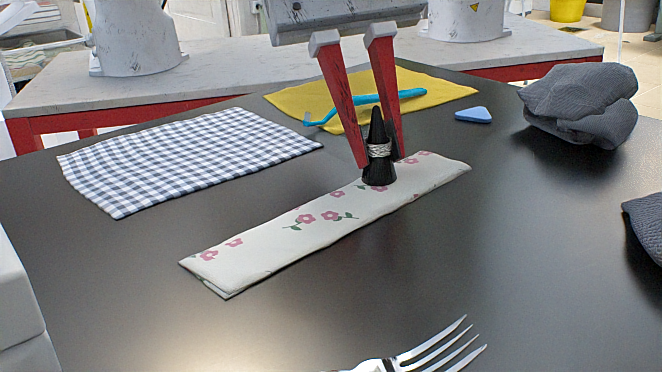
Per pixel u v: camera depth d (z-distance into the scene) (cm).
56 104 88.6
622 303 31.0
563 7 413.5
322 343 29.4
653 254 32.6
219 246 37.8
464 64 98.7
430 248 36.7
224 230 40.0
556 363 27.3
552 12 422.5
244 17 362.0
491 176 45.4
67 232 40.9
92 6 193.2
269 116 60.7
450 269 34.5
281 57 107.6
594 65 50.7
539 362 27.5
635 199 39.1
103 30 98.7
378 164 43.5
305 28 43.6
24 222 42.5
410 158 48.8
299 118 59.2
